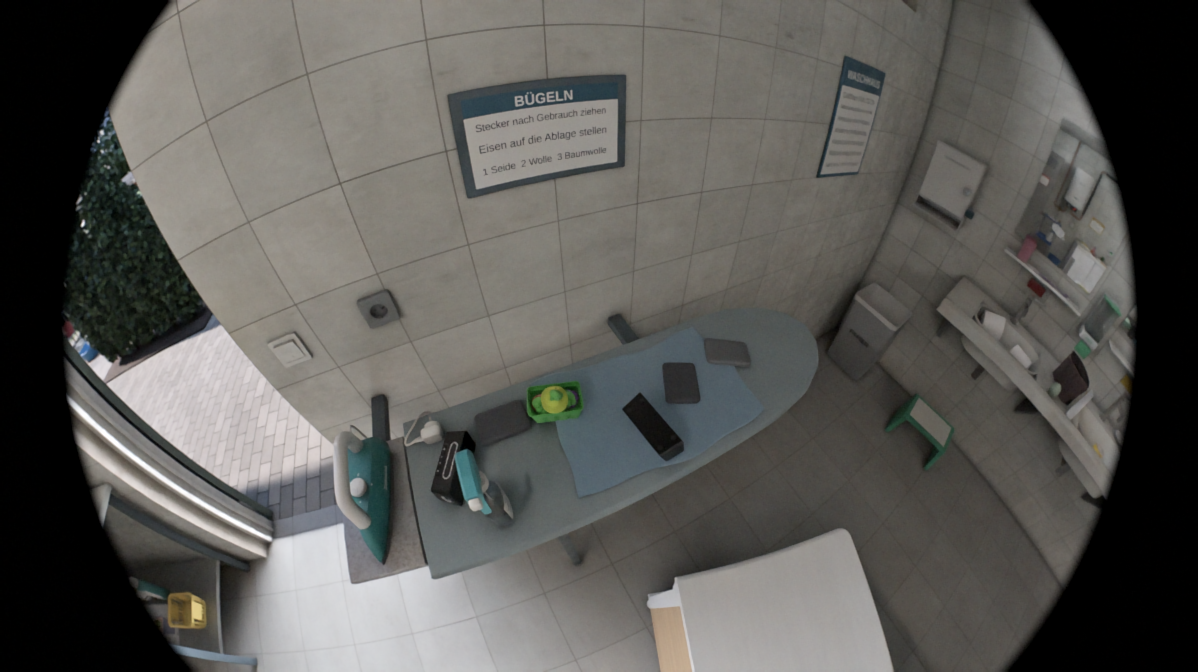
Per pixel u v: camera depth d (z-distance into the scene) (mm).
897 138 1116
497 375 961
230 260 429
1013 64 580
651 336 900
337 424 792
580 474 634
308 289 555
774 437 1609
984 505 1088
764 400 746
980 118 864
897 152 1184
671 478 627
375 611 979
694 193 854
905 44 768
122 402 494
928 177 1179
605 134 645
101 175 961
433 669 846
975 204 1060
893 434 1534
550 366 1038
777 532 1259
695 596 593
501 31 442
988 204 992
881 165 1184
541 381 798
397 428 910
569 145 630
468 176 583
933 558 992
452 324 783
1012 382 837
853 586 547
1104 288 489
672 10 515
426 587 1096
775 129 821
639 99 628
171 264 1911
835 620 499
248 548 930
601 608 1082
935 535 1071
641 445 679
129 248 1445
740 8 549
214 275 421
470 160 566
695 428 702
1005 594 688
